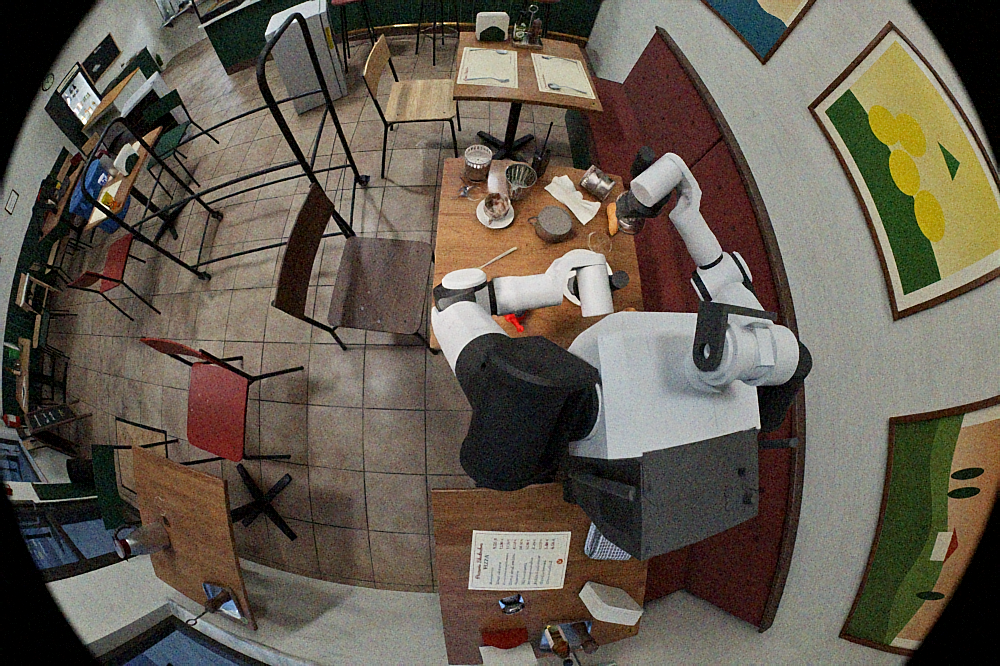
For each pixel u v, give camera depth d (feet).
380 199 5.966
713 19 2.787
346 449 4.898
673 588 3.551
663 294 4.556
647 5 4.314
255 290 5.250
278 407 4.868
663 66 4.282
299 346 5.161
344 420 5.003
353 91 6.636
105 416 3.763
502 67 4.070
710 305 0.827
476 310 1.537
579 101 4.056
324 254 5.584
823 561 1.625
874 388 1.590
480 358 1.181
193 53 7.042
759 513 2.714
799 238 2.603
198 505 2.238
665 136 4.696
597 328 1.303
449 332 1.448
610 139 5.175
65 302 3.770
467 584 2.537
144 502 1.997
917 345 1.072
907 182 0.926
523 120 6.884
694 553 3.628
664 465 0.988
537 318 3.204
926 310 0.954
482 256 3.279
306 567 4.233
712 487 0.977
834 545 1.572
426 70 7.049
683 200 1.932
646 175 1.789
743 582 2.548
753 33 2.181
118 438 3.769
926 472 0.695
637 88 5.249
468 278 1.747
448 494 2.737
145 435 4.057
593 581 2.661
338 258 5.600
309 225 3.199
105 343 4.177
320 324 3.616
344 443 4.916
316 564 4.288
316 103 6.244
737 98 3.055
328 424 4.947
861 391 1.758
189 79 6.504
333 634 2.776
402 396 5.224
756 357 0.779
